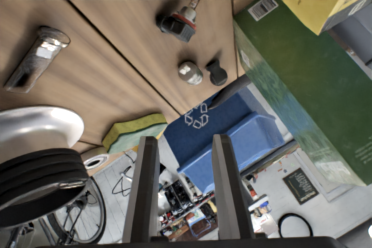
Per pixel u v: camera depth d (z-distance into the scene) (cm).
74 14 21.8
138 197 10.2
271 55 32.1
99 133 42.8
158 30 29.1
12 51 21.6
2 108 26.5
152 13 26.4
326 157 33.9
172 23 26.3
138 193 10.4
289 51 31.5
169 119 54.7
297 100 30.4
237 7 33.6
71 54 25.3
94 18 23.2
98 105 35.5
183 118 134.8
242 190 10.6
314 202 546.3
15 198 25.3
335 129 28.6
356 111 28.3
